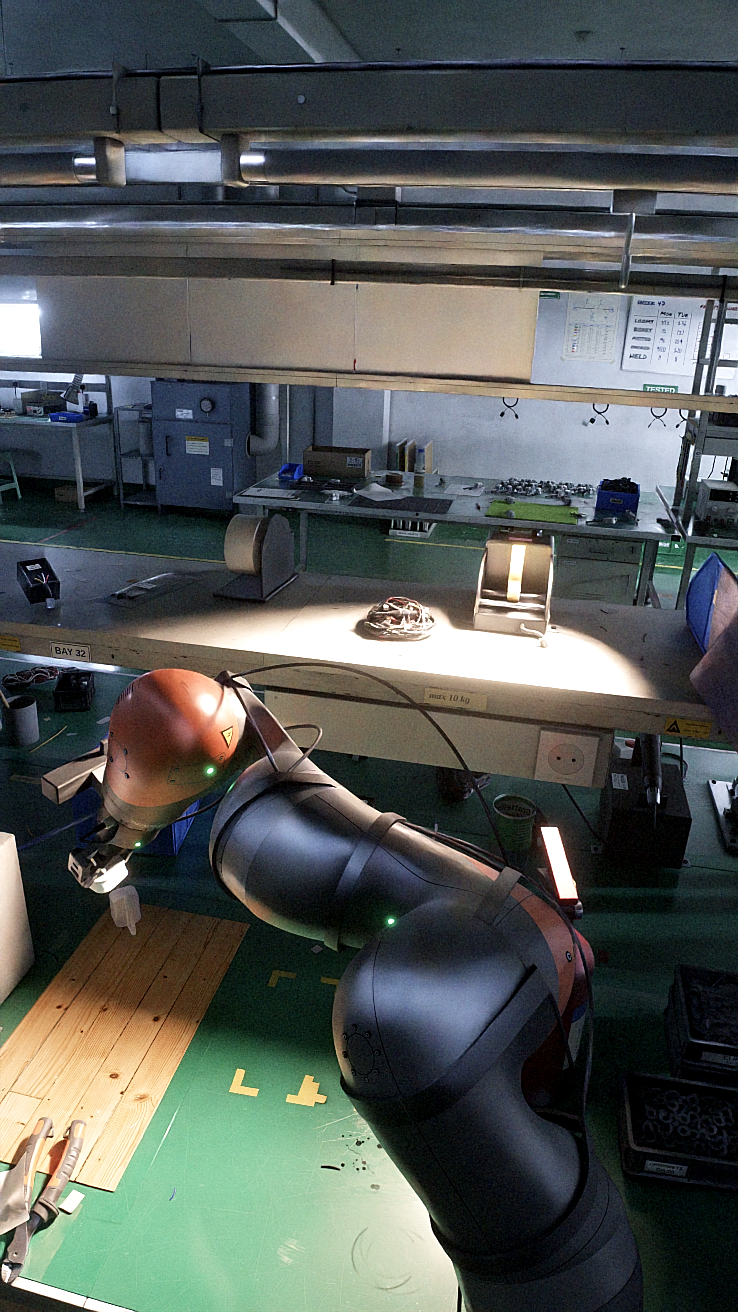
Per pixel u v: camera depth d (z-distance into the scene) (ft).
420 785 6.102
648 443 22.775
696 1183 3.249
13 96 2.436
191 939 4.513
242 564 4.634
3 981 4.015
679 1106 3.462
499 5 14.627
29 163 2.546
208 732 2.627
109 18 15.959
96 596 4.673
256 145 20.434
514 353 4.534
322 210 5.288
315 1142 3.423
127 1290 2.841
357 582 5.089
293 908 2.210
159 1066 3.735
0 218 5.734
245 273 3.398
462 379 4.643
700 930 4.735
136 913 4.584
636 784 5.431
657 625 4.580
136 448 26.003
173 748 2.558
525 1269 1.761
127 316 4.904
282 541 4.831
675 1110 3.428
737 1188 3.228
